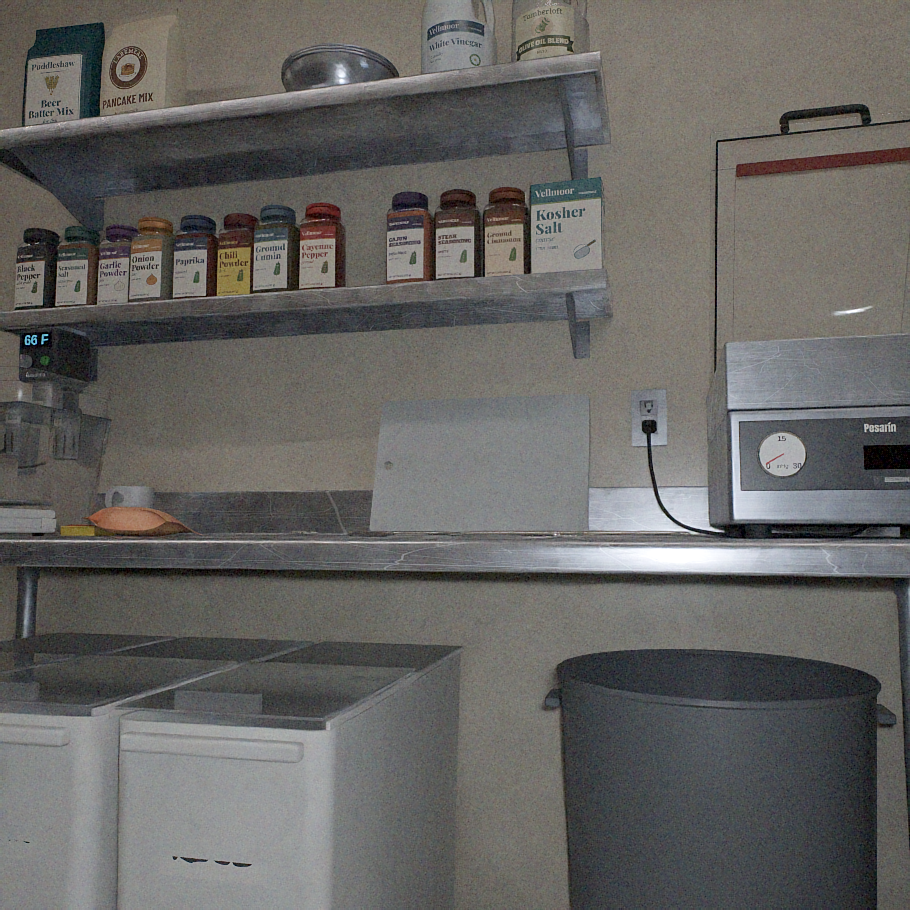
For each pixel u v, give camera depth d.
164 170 2.012
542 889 1.693
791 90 1.718
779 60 1.729
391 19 1.947
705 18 1.773
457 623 1.783
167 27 1.848
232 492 1.894
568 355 1.778
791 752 1.082
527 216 1.680
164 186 2.036
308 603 1.867
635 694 1.133
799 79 1.716
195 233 1.824
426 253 1.690
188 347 1.997
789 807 1.078
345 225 1.928
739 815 1.078
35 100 1.887
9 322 1.859
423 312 1.849
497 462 1.741
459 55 1.653
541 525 1.672
